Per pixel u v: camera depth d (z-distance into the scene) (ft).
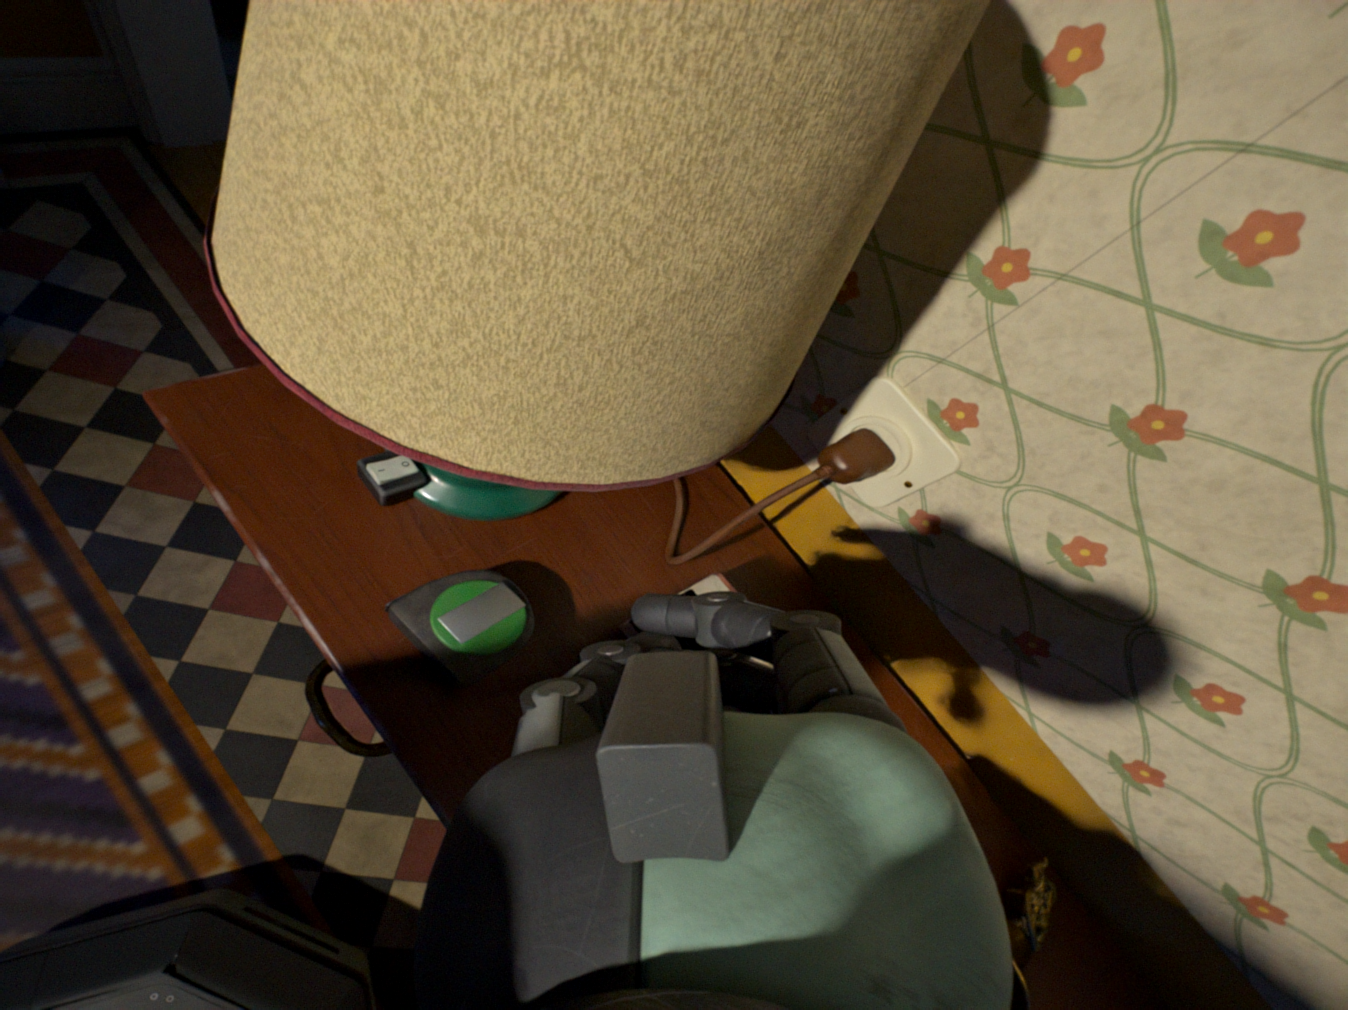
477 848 0.337
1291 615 0.967
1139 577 1.105
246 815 3.248
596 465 0.801
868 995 0.244
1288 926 1.234
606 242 0.538
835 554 1.644
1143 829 1.370
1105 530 1.107
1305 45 0.686
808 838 0.285
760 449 1.649
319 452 1.396
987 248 1.017
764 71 0.441
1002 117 0.915
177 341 4.129
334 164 0.541
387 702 1.242
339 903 3.236
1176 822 1.300
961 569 1.373
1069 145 0.876
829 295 0.749
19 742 3.073
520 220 0.525
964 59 0.913
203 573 3.640
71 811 3.033
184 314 4.217
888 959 0.259
